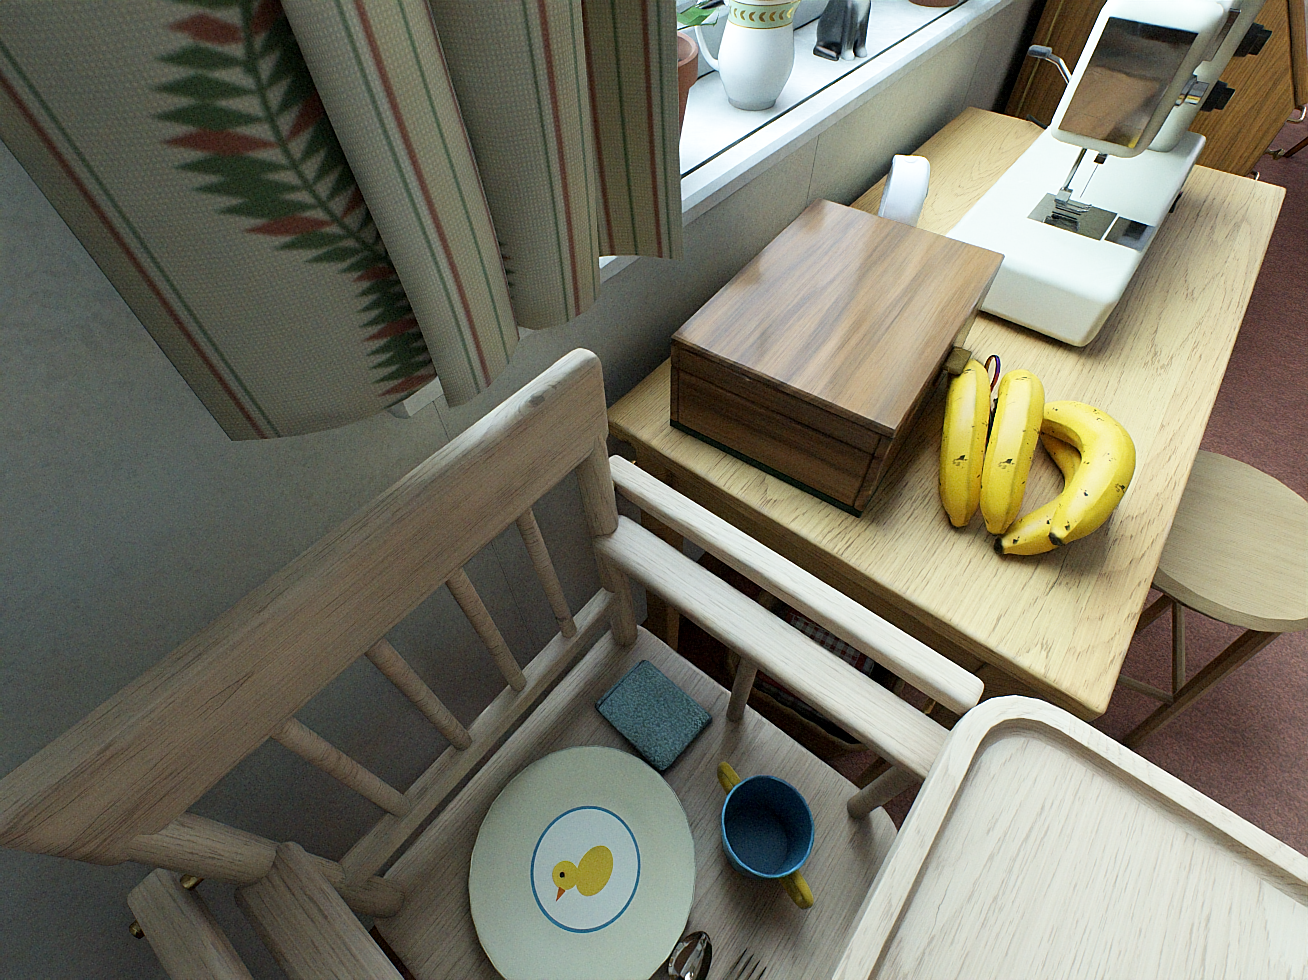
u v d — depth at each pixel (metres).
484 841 0.506
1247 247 0.748
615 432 0.592
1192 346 0.636
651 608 0.908
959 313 0.506
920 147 0.925
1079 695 0.417
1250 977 0.307
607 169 0.340
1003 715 0.377
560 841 0.522
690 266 0.632
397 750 0.651
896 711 0.407
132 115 0.176
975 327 0.660
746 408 0.499
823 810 0.537
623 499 0.783
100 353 0.275
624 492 0.503
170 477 0.326
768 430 0.501
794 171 0.707
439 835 0.530
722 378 0.492
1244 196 0.824
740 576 1.320
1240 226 0.778
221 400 0.266
